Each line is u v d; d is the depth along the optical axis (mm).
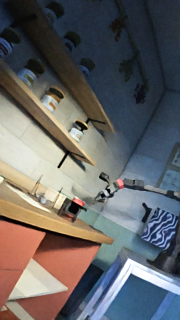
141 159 2265
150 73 2069
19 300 1187
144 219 1957
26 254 633
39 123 1160
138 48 1715
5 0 699
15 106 991
